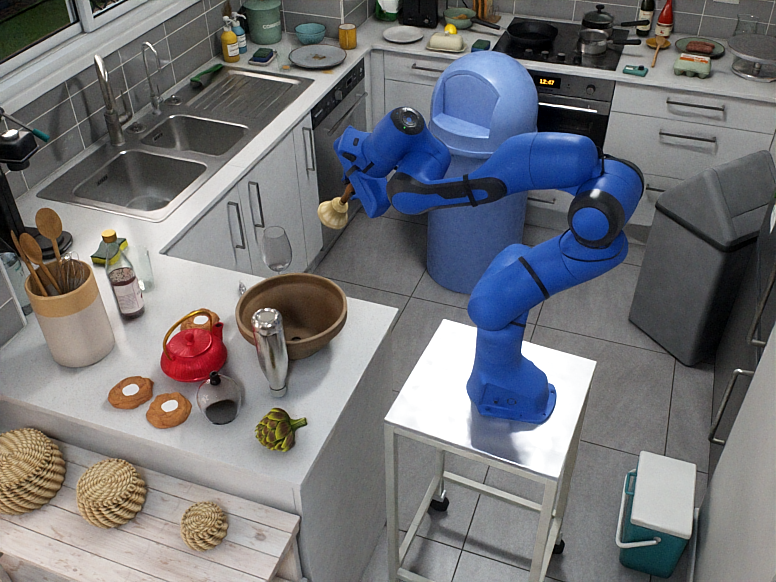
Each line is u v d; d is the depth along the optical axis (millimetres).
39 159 2617
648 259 3172
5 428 2022
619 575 2459
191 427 1786
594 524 2606
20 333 2041
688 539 2307
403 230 3985
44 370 1933
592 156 1413
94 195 2708
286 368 1798
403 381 3126
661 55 3512
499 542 2551
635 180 1447
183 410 1796
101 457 1889
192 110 3076
